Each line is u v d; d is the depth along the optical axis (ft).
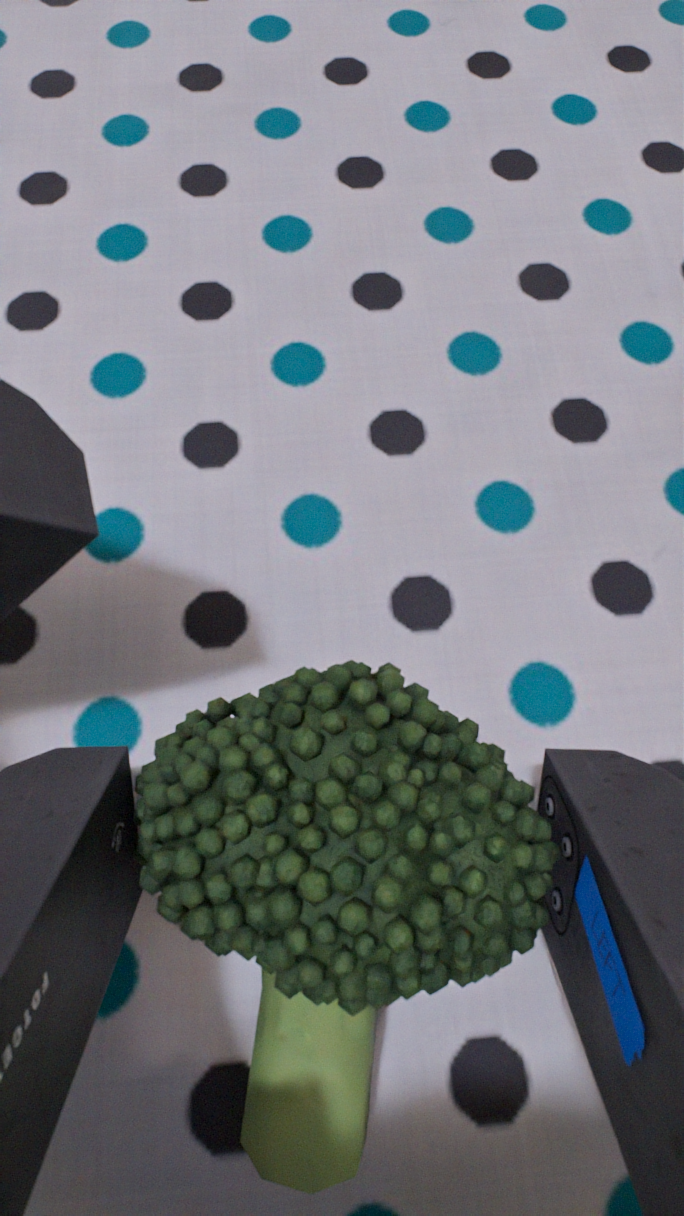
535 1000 0.369
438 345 0.525
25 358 0.516
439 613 0.447
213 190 0.581
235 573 0.455
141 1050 0.358
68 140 0.600
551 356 0.523
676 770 0.413
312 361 0.518
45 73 0.631
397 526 0.469
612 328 0.533
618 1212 0.337
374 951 0.234
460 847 0.262
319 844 0.240
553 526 0.471
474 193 0.583
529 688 0.430
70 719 0.420
